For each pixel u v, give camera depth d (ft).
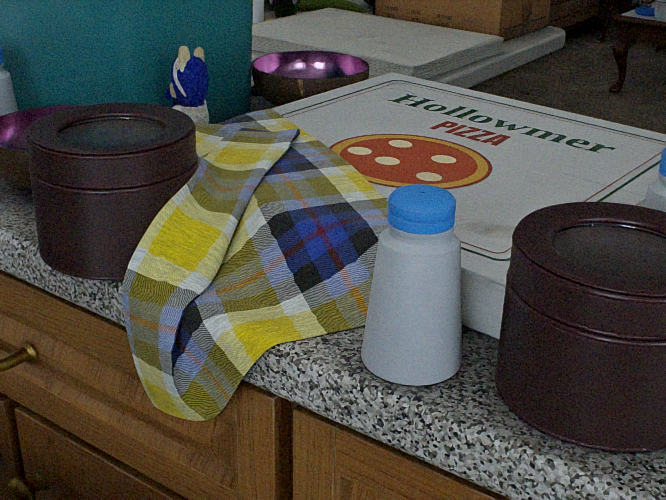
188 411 2.058
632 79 15.770
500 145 2.606
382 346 1.741
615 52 14.640
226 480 2.254
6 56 2.918
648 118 13.671
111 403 2.478
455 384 1.756
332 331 1.918
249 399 2.080
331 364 1.810
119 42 2.688
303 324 1.941
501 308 1.860
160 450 2.373
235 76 3.176
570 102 14.348
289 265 2.064
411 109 2.906
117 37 2.679
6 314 2.651
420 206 1.634
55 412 2.626
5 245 2.335
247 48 3.193
